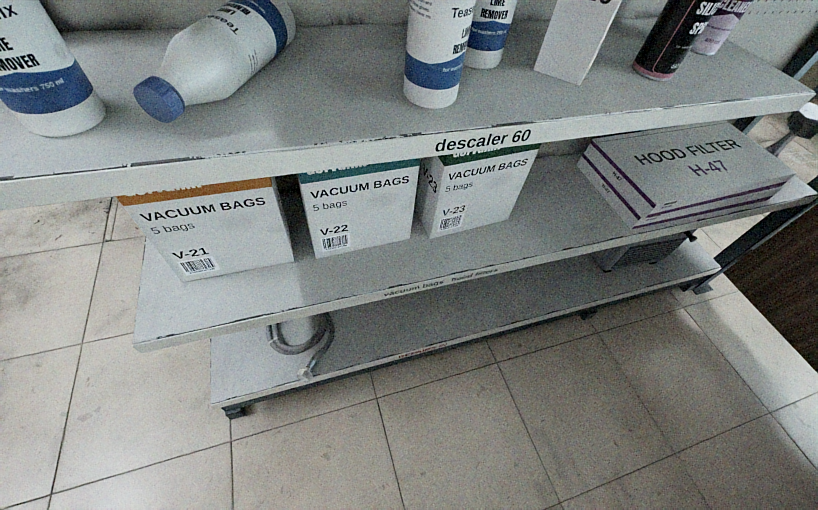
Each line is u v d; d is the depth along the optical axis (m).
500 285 1.175
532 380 1.165
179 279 0.671
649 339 1.298
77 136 0.376
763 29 0.886
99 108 0.386
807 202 1.046
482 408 1.098
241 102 0.440
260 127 0.415
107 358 1.075
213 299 0.654
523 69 0.563
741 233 1.679
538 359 1.210
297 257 0.726
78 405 0.995
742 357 1.292
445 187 0.674
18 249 1.258
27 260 1.237
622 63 0.612
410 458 1.000
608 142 0.917
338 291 0.689
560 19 0.503
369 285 0.704
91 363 1.062
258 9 0.439
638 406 1.149
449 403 1.097
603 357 1.238
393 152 0.444
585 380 1.183
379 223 0.708
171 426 0.987
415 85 0.451
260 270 0.699
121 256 1.282
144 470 0.924
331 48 0.542
